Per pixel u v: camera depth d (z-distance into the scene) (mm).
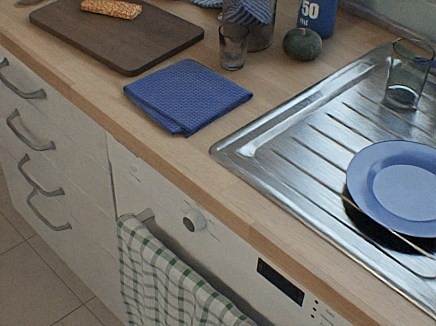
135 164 1045
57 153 1324
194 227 941
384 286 747
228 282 1002
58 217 1541
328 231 809
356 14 1256
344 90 1059
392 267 766
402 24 1202
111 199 1211
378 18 1218
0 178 2160
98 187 1234
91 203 1308
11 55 1268
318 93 1041
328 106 1025
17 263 1880
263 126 971
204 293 950
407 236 814
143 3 1240
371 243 798
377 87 1072
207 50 1139
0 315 1732
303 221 824
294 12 1259
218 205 858
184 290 995
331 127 984
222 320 933
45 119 1284
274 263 819
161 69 1067
